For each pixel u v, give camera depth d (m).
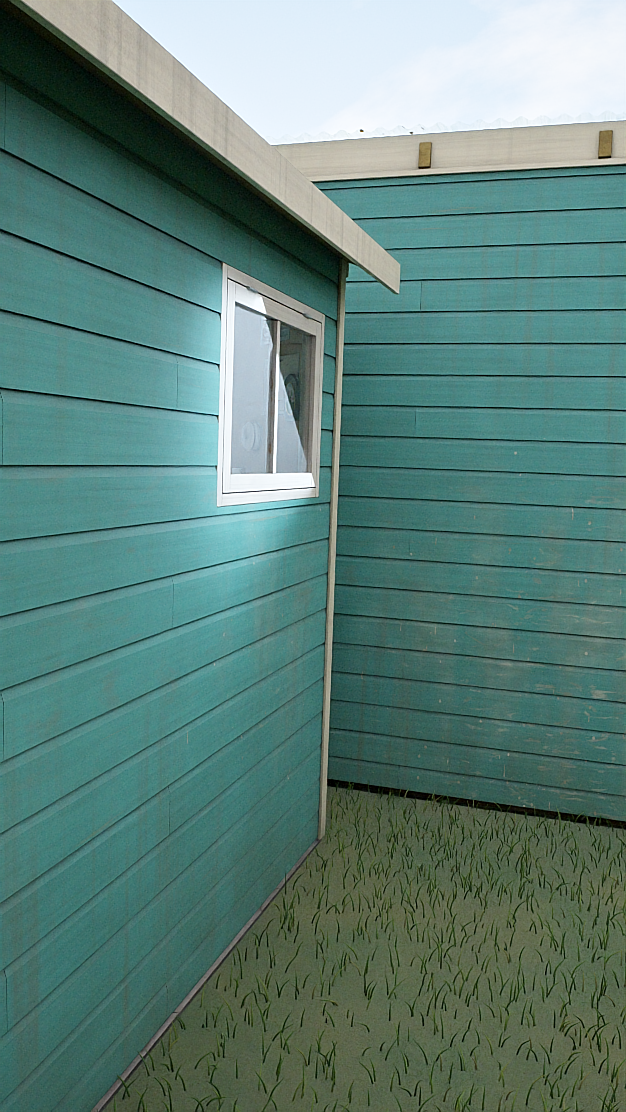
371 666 3.725
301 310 2.709
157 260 1.866
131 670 1.881
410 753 3.707
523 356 3.425
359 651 3.735
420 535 3.612
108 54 1.325
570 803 3.523
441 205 3.468
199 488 2.130
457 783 3.657
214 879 2.369
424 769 3.700
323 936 2.602
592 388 3.359
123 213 1.741
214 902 2.379
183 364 2.011
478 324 3.466
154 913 2.052
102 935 1.835
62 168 1.533
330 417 3.048
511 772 3.584
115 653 1.821
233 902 2.508
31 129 1.446
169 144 1.878
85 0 1.260
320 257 2.840
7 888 1.523
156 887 2.053
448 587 3.596
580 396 3.375
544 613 3.489
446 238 3.474
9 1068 1.557
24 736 1.543
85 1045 1.797
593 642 3.441
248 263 2.311
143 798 1.967
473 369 3.488
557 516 3.441
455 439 3.539
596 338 3.338
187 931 2.229
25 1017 1.602
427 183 3.481
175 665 2.072
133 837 1.935
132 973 1.975
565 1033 2.184
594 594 3.424
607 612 3.415
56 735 1.635
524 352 3.423
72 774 1.693
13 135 1.406
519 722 3.562
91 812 1.766
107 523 1.753
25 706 1.541
